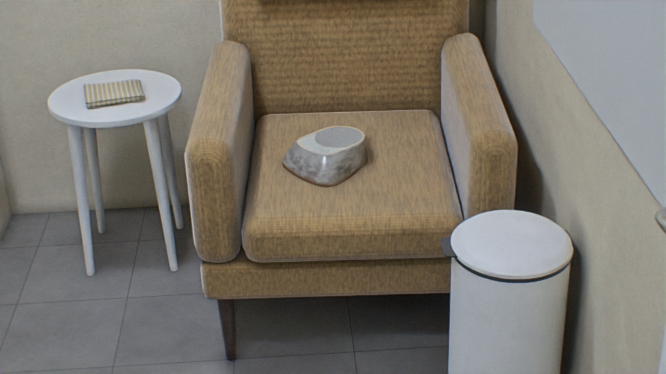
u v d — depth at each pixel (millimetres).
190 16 2968
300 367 2520
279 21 2760
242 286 2401
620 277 1879
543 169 2410
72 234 3117
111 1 2932
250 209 2361
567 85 2164
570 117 2154
